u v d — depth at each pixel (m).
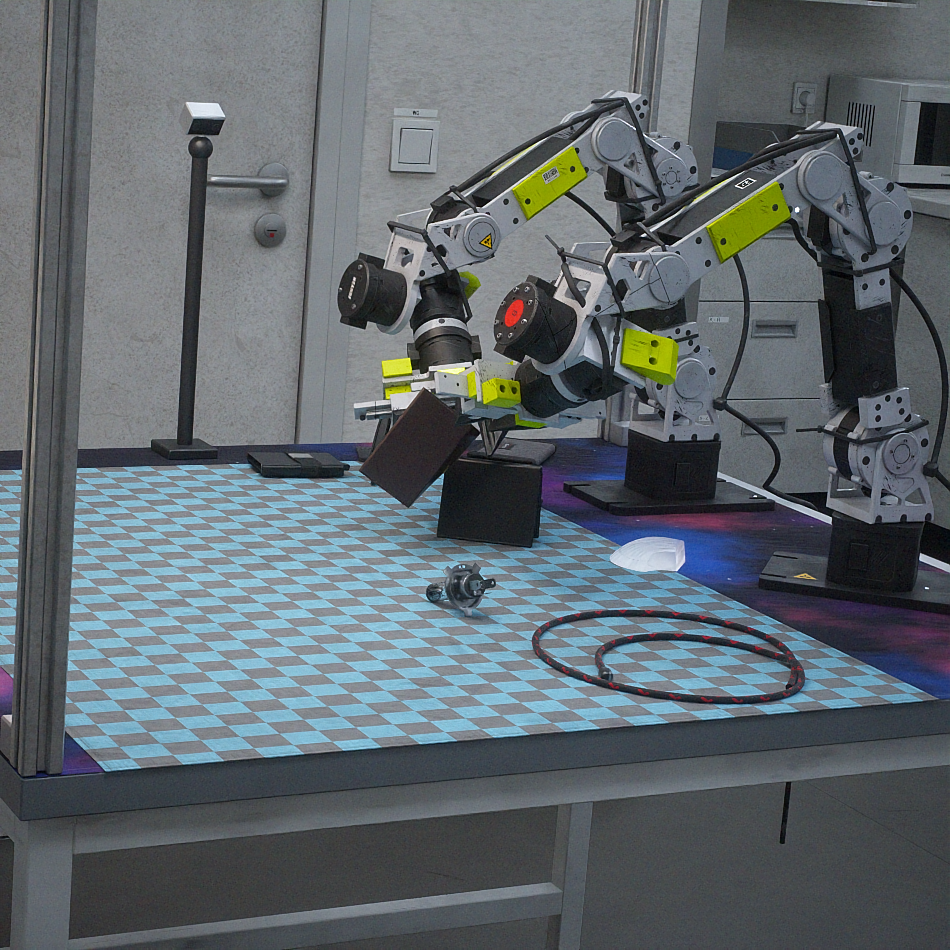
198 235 2.726
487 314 3.958
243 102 3.687
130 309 3.678
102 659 1.971
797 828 4.114
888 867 3.965
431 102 3.829
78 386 1.640
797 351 6.244
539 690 1.982
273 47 3.689
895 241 2.295
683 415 2.686
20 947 1.731
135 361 3.700
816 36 6.571
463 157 3.876
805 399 6.290
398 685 1.965
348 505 2.590
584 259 2.172
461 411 2.271
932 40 6.748
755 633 2.195
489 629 2.151
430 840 3.920
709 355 2.691
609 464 2.921
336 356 3.838
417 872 3.778
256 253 3.751
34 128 3.549
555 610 2.233
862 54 6.652
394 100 3.799
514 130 3.907
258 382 3.800
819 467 6.358
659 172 2.595
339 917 3.018
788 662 2.101
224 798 1.760
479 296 3.944
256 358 3.790
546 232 3.975
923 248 6.113
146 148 3.633
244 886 3.667
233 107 3.681
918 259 6.132
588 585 2.333
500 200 2.519
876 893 3.846
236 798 1.765
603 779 1.923
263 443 3.828
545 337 2.146
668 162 2.597
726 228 2.198
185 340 2.751
